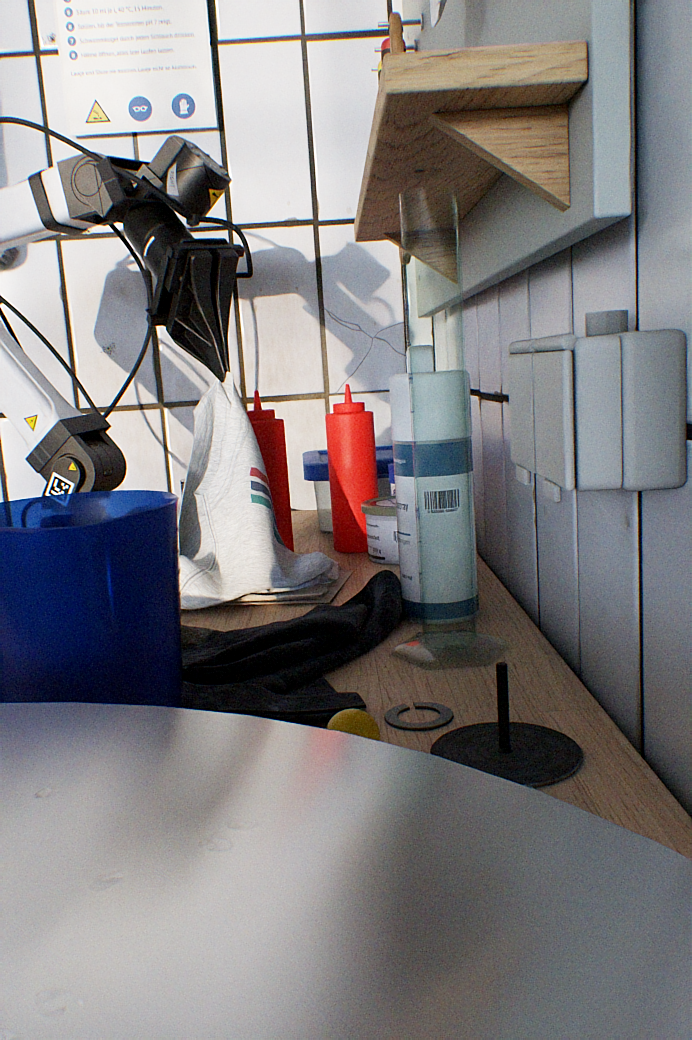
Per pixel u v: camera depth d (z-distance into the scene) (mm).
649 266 443
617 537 522
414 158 555
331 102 1290
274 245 1321
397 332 1345
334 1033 122
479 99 438
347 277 1330
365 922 149
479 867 168
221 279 876
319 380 1354
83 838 179
